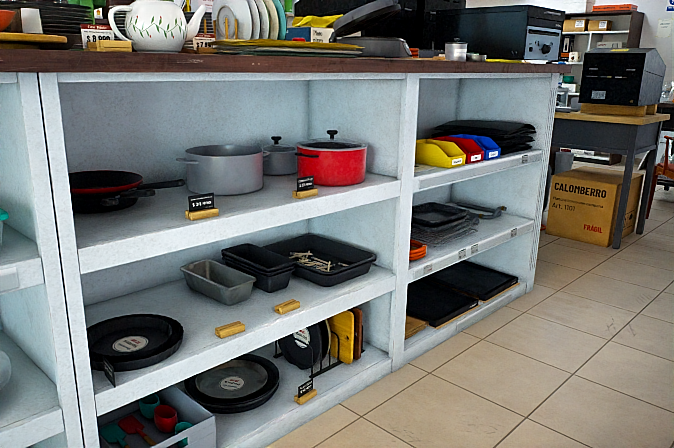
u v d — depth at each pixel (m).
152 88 1.764
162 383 1.416
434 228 2.359
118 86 1.685
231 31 1.675
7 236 1.267
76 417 1.263
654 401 2.023
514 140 2.612
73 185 1.589
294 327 1.726
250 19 1.622
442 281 2.837
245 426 1.739
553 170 6.189
